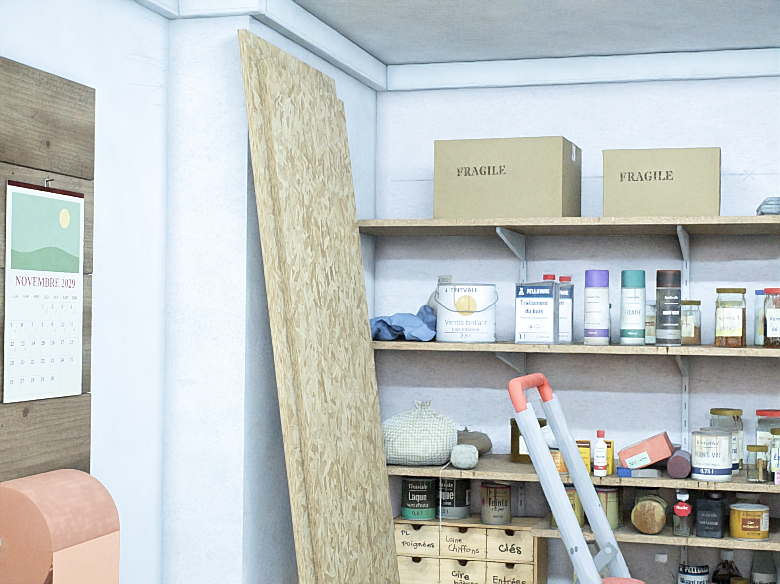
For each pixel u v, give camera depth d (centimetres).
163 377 294.3
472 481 379.3
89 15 260.4
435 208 344.7
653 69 362.8
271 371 305.4
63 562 204.5
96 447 264.3
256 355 296.1
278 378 279.5
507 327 377.3
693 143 363.6
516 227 340.2
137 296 281.6
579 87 372.8
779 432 317.4
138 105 281.4
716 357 360.8
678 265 364.1
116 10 271.4
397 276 386.8
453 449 338.2
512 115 378.0
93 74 262.2
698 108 363.4
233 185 290.8
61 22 249.9
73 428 251.1
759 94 358.9
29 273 234.7
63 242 246.2
